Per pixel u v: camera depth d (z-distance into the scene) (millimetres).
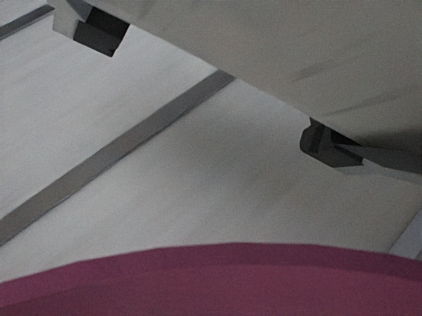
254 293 58
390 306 57
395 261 54
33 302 51
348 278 54
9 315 51
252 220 169
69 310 54
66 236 163
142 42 233
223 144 191
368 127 67
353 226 168
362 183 180
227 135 194
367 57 50
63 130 195
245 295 59
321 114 69
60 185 175
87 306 55
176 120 199
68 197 173
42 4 254
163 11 58
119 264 53
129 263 53
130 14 61
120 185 178
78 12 92
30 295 50
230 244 55
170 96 208
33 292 50
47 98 206
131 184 178
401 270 53
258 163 186
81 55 226
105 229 165
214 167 184
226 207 172
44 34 237
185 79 216
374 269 53
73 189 174
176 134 194
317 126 125
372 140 71
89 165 181
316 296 58
